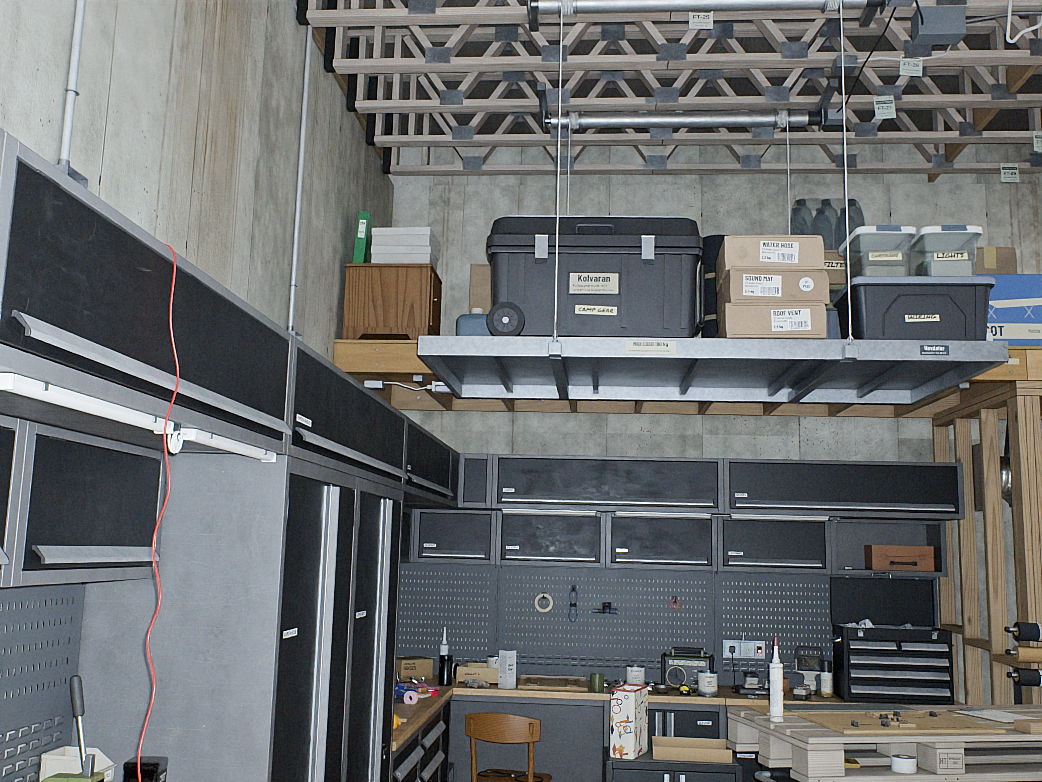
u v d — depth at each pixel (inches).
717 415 252.69
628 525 239.51
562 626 244.43
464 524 242.72
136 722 100.84
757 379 189.39
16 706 91.27
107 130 113.07
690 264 163.16
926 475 223.32
